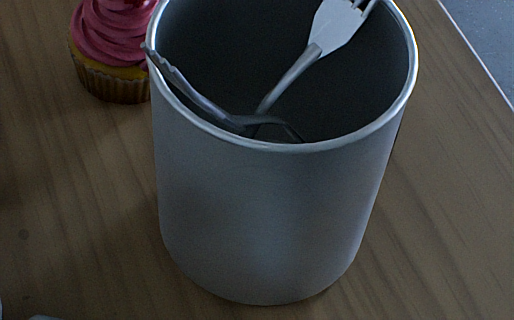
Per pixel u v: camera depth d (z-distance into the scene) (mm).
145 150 552
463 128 578
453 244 530
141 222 524
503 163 565
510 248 530
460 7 1774
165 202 475
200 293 502
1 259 504
